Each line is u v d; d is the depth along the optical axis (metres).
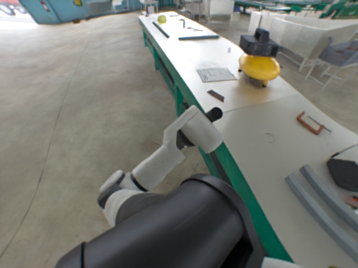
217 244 0.104
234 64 1.499
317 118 0.984
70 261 0.082
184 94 1.414
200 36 2.009
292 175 0.667
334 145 0.818
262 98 1.132
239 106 1.069
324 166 0.725
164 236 0.098
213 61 1.533
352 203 0.605
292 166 0.742
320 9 6.386
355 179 0.616
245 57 1.206
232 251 0.131
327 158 0.758
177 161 0.388
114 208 0.209
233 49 1.786
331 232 0.517
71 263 0.080
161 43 1.920
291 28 2.955
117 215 0.181
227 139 0.884
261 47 1.039
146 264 0.081
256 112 1.028
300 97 1.155
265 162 0.773
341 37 2.701
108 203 0.259
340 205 0.564
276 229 0.546
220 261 0.104
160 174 0.379
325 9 6.190
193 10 6.093
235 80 1.293
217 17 5.128
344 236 0.501
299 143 0.841
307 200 0.580
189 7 6.692
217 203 0.127
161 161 0.378
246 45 1.063
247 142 0.865
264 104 1.085
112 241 0.093
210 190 0.139
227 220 0.118
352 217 0.540
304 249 0.500
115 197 0.259
